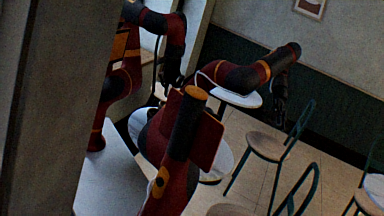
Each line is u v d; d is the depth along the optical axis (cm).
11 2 35.7
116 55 178.9
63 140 43.4
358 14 413.6
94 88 46.7
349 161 398.6
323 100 434.2
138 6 159.0
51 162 42.3
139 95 345.6
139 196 153.9
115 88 169.2
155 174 272.9
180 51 160.9
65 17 36.4
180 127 114.2
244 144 369.3
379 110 398.2
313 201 293.6
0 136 37.2
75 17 38.1
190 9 471.6
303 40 447.9
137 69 186.4
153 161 129.1
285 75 165.4
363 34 410.7
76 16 38.2
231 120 420.0
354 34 416.3
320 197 302.8
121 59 185.3
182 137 113.9
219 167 165.3
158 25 151.0
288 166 348.1
